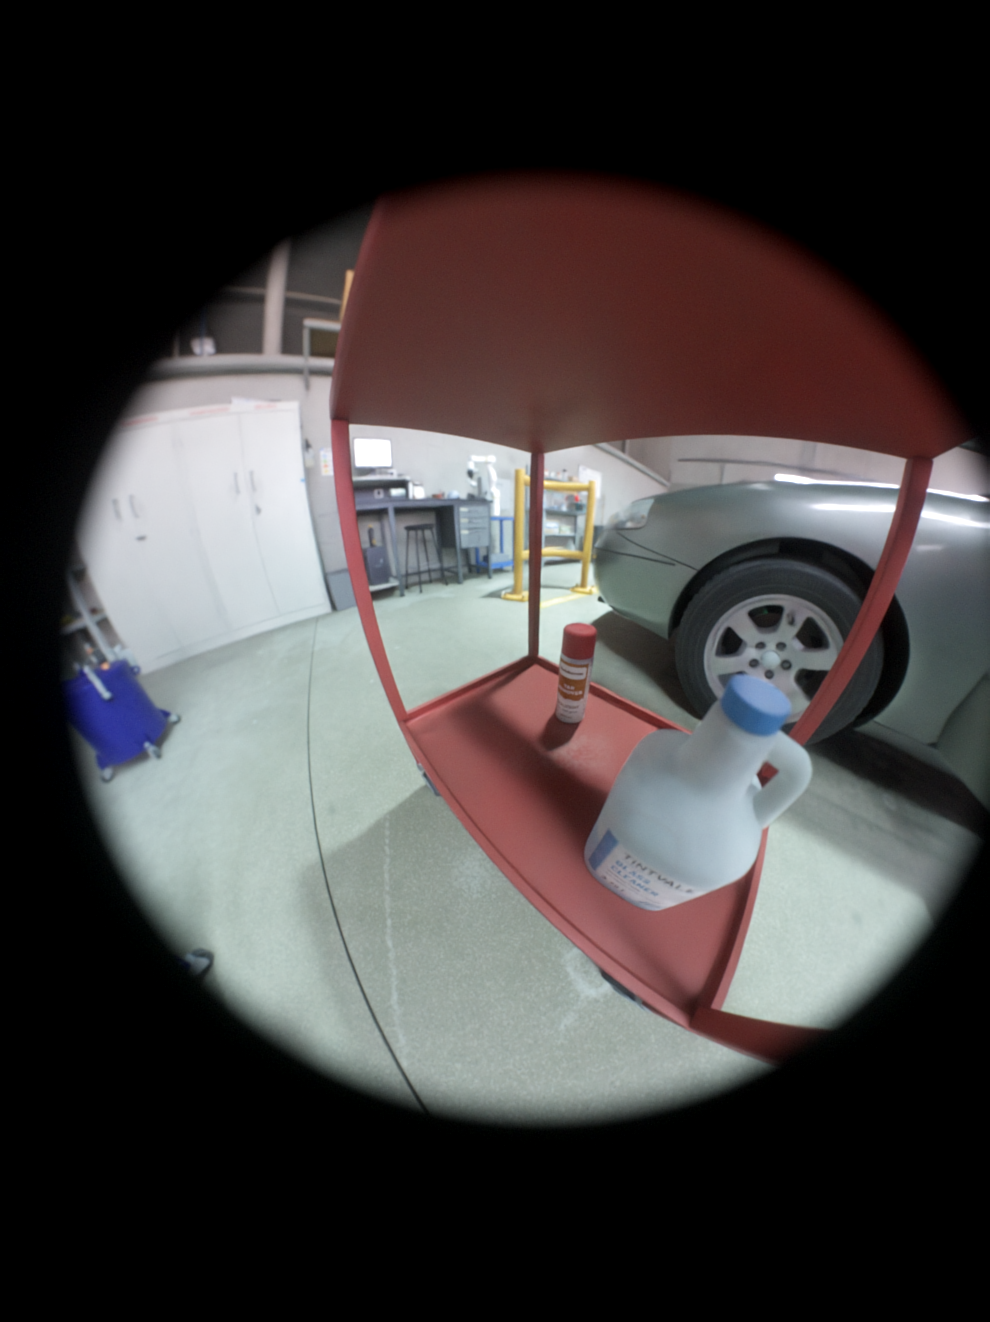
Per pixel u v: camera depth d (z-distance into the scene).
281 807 0.408
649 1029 0.137
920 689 0.248
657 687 1.001
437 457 2.261
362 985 0.164
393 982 0.184
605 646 1.335
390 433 1.809
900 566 0.130
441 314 0.087
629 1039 0.128
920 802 0.289
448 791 0.323
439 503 2.045
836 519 0.332
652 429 0.276
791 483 0.411
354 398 0.165
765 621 0.620
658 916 0.187
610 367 0.152
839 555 0.445
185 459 0.567
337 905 0.270
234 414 0.677
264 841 0.319
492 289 0.072
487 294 0.075
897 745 0.323
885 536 0.258
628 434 0.310
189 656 0.954
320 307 1.631
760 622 0.632
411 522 2.397
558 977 0.225
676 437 5.647
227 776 0.415
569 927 0.175
